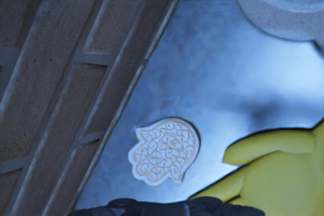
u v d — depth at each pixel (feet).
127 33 1.115
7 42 0.671
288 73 1.159
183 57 1.290
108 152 1.456
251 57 1.198
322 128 1.097
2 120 0.799
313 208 1.105
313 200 1.100
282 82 1.169
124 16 1.020
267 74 1.185
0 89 0.748
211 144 1.287
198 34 1.259
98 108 1.227
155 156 1.340
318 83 1.127
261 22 1.012
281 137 1.140
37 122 0.934
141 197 1.421
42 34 0.754
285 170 1.130
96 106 1.210
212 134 1.281
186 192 1.345
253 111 1.217
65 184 1.351
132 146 1.410
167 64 1.316
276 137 1.146
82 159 1.357
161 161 1.332
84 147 1.312
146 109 1.369
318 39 0.989
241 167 1.254
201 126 1.293
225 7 1.212
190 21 1.264
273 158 1.147
